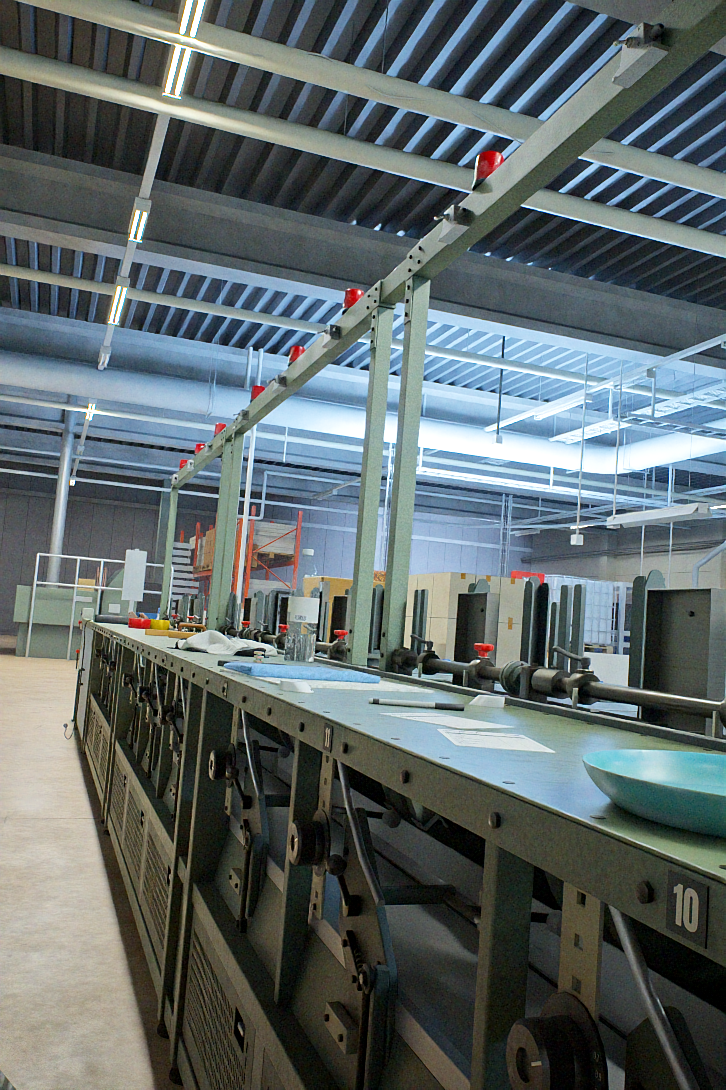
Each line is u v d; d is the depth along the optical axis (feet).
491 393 48.859
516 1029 2.262
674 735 3.834
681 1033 2.044
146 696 10.576
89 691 20.300
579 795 2.263
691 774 2.484
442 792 2.618
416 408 7.344
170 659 8.178
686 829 1.916
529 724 4.060
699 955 3.872
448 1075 3.096
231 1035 5.119
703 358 34.121
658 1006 2.054
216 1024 5.494
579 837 1.959
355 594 7.974
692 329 34.481
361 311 8.625
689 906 1.615
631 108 4.886
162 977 7.209
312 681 5.654
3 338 41.133
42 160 26.571
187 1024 6.324
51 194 26.947
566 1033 2.211
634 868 1.775
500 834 2.280
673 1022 2.059
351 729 3.415
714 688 4.028
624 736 3.851
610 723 4.265
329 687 5.358
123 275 28.442
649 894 1.712
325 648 8.900
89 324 42.079
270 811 7.254
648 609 4.476
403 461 7.278
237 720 6.290
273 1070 4.290
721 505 62.410
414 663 6.775
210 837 6.641
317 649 9.206
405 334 7.463
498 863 2.650
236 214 28.589
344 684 5.606
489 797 2.353
